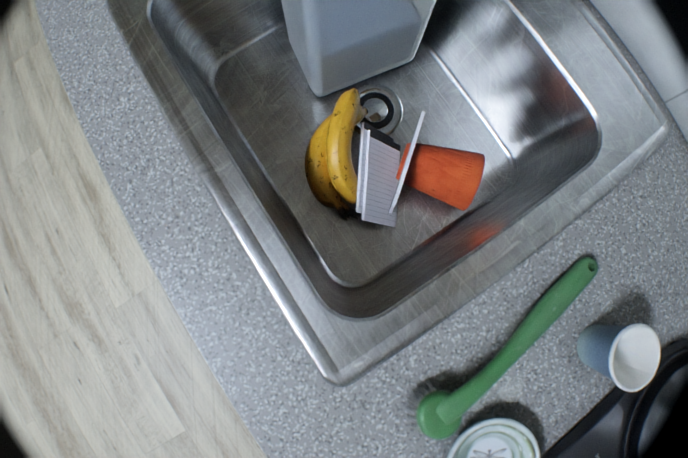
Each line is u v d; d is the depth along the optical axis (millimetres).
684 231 338
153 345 1191
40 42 1350
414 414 317
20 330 1193
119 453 1139
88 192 1261
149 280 1220
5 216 1250
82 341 1191
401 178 426
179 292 331
